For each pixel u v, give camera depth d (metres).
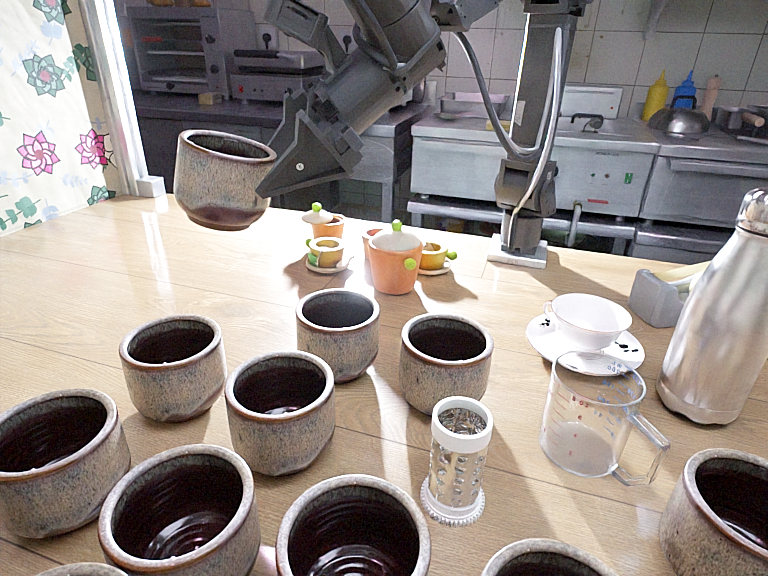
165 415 0.400
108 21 0.875
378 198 2.555
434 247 0.719
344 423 0.427
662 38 1.894
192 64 2.447
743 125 1.675
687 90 1.811
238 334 0.550
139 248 0.761
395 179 1.793
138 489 0.290
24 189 0.814
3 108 0.762
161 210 0.925
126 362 0.383
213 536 0.313
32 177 0.823
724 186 1.482
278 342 0.537
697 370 0.412
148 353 0.441
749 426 0.436
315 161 0.402
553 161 0.687
